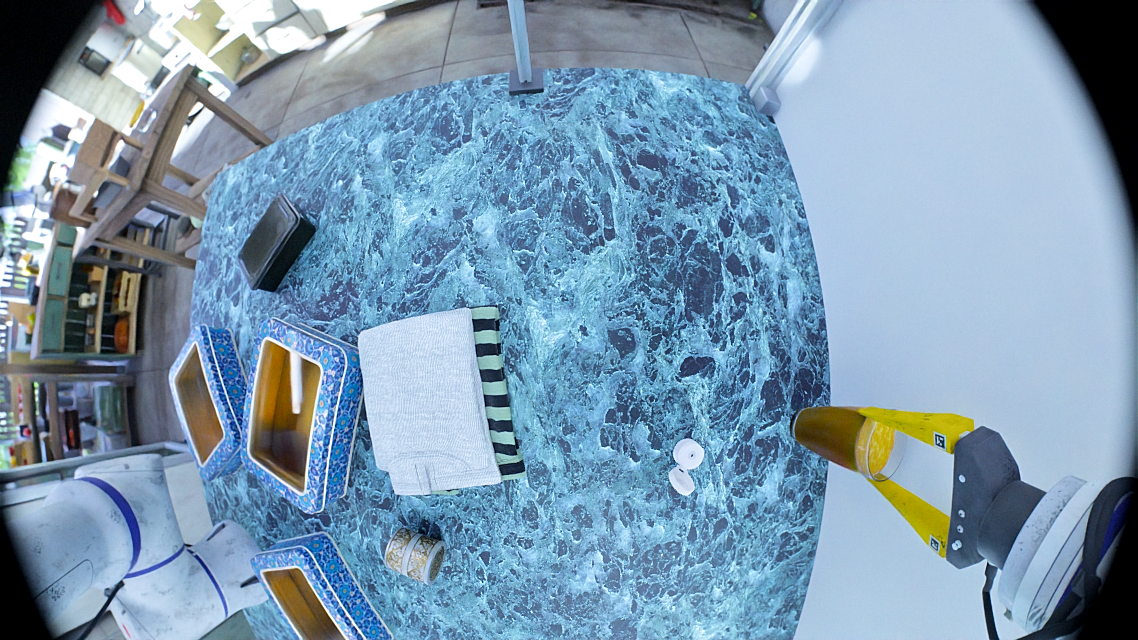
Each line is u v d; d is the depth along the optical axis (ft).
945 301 0.587
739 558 1.202
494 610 1.188
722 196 1.267
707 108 1.289
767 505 1.213
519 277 1.246
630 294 1.246
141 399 3.658
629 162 1.270
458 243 1.251
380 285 1.243
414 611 1.182
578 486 1.215
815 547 1.202
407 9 3.992
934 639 0.380
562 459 1.220
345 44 3.999
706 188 1.268
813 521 1.209
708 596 1.194
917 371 0.728
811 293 1.253
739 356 1.239
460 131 1.274
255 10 2.270
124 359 3.377
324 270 1.245
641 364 1.235
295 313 1.236
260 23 2.619
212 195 1.266
